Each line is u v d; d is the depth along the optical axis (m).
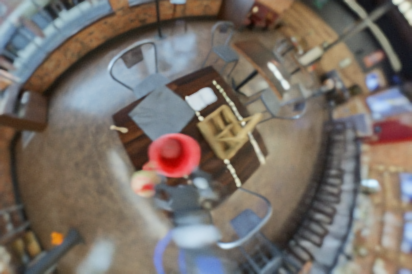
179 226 0.098
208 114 0.446
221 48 1.031
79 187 0.910
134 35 1.781
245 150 0.398
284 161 1.027
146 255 0.644
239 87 1.188
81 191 0.895
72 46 1.136
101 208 0.854
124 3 1.043
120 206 0.893
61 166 0.967
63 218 0.671
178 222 0.104
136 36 1.762
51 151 1.017
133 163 0.383
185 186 0.170
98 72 1.458
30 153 0.931
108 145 1.115
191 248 0.063
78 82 1.415
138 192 0.171
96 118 1.211
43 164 0.921
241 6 1.319
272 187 0.921
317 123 1.238
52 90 1.401
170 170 0.206
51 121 1.179
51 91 1.394
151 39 1.700
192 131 0.424
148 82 0.846
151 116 0.439
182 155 0.259
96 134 1.148
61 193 0.825
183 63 1.479
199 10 1.837
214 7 1.814
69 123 1.180
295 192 0.817
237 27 1.904
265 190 0.920
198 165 0.385
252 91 1.375
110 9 1.057
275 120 1.236
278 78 0.555
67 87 1.395
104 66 1.495
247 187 0.963
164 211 0.324
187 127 0.428
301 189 0.809
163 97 0.464
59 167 0.957
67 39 0.945
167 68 1.442
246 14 1.392
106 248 0.617
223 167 0.380
